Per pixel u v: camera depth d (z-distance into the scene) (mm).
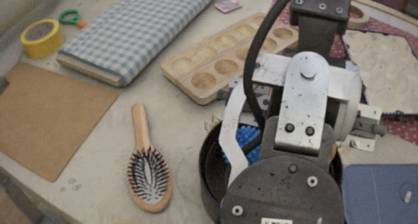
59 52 725
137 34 740
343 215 163
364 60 727
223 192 534
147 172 530
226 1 909
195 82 677
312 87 183
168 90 689
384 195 470
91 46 714
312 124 178
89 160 572
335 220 163
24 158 565
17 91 684
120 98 673
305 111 181
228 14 881
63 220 1222
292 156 177
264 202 173
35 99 667
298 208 169
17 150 576
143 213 508
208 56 741
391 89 628
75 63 699
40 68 735
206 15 877
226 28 781
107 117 639
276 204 172
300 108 182
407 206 451
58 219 1222
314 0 221
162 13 797
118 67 665
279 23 799
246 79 199
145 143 582
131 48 705
